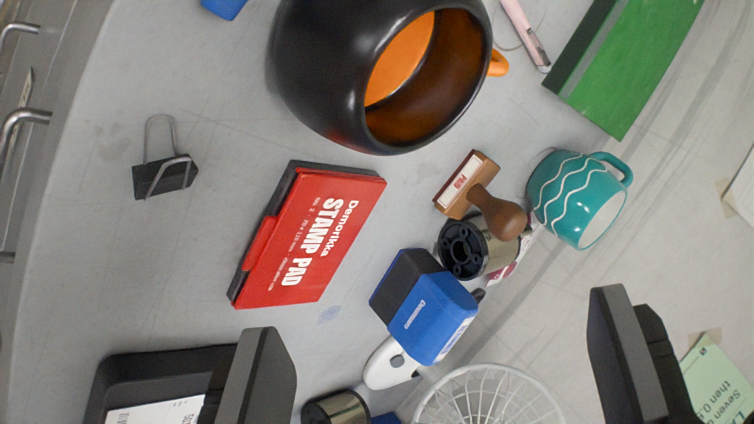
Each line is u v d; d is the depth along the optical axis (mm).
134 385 367
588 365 601
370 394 668
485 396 689
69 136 227
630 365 87
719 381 482
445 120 286
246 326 408
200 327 375
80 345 313
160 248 306
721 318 496
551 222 513
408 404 770
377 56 222
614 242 598
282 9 254
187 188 290
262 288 360
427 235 484
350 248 424
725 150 511
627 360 88
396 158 385
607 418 99
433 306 439
